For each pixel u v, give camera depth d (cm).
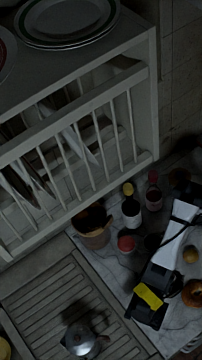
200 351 196.6
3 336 145.3
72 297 134.6
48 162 115.3
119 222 147.3
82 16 68.7
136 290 104.5
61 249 144.3
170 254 100.5
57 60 64.7
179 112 141.6
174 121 143.9
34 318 132.6
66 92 98.7
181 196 103.0
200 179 152.7
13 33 70.6
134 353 121.8
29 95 61.0
